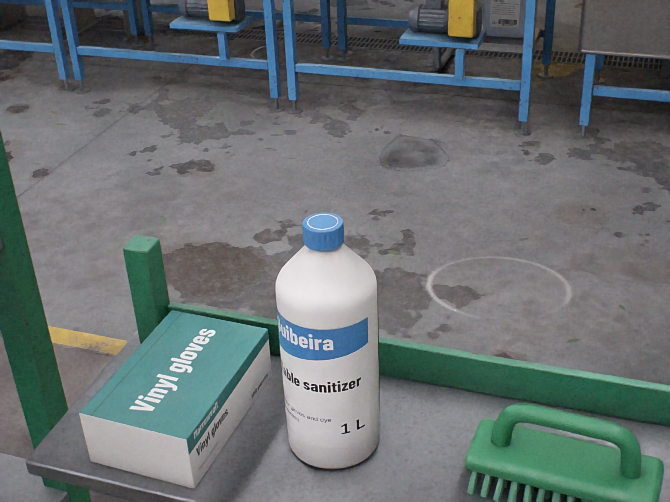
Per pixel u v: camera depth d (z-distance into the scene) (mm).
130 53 4906
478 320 3137
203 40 5835
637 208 3759
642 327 3065
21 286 1053
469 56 5387
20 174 4264
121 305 3301
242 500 808
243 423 894
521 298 3240
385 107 4774
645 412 866
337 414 798
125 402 835
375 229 3696
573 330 3067
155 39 5894
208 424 827
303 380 786
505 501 795
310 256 751
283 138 4490
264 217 3817
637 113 4585
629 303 3187
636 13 3975
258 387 924
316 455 826
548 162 4152
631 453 739
